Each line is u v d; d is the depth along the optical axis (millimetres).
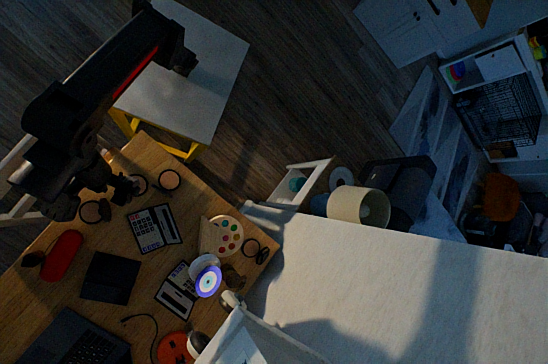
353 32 2096
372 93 2173
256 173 1675
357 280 573
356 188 938
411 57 2156
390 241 579
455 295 392
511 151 2826
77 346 620
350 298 551
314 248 785
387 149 2240
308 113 1865
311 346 534
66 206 347
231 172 1601
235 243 799
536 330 287
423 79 2511
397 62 2282
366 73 2148
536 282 320
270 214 1233
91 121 288
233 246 796
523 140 2622
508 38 2017
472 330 341
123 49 318
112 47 311
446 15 1704
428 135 2517
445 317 381
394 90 2309
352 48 2083
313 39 1903
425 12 1769
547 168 2772
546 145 2488
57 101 265
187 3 1488
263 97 1706
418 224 1785
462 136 2842
